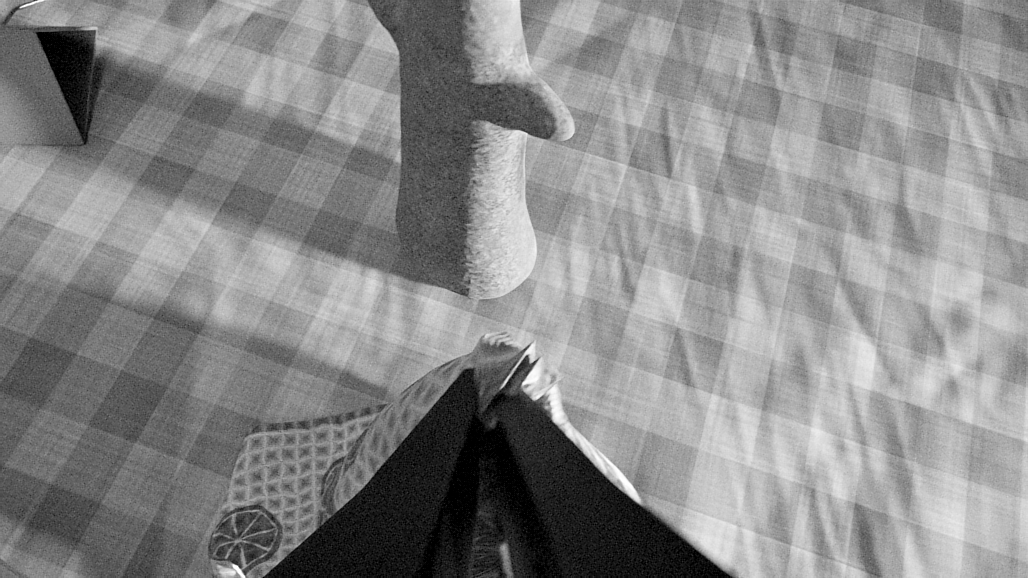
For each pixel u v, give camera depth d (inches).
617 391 15.75
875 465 15.28
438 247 15.45
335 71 19.13
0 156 17.66
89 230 16.91
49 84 16.62
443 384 5.65
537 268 16.93
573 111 18.87
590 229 17.42
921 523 14.82
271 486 14.20
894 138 18.89
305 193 17.54
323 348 15.91
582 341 16.21
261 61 19.18
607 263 17.05
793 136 18.80
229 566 13.49
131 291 16.30
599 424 15.43
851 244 17.51
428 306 16.42
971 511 14.96
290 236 17.04
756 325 16.53
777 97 19.32
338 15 19.95
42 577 13.79
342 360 15.81
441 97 11.97
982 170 18.57
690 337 16.34
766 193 18.03
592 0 20.54
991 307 16.94
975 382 16.15
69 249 16.68
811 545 14.56
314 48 19.43
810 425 15.59
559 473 3.62
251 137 18.16
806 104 19.26
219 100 18.60
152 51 19.18
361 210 17.40
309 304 16.33
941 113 19.30
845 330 16.56
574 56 19.65
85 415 15.10
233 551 13.04
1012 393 16.07
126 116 18.29
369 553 3.07
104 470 14.66
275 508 13.93
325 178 17.74
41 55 16.11
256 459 14.40
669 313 16.57
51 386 15.33
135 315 16.07
